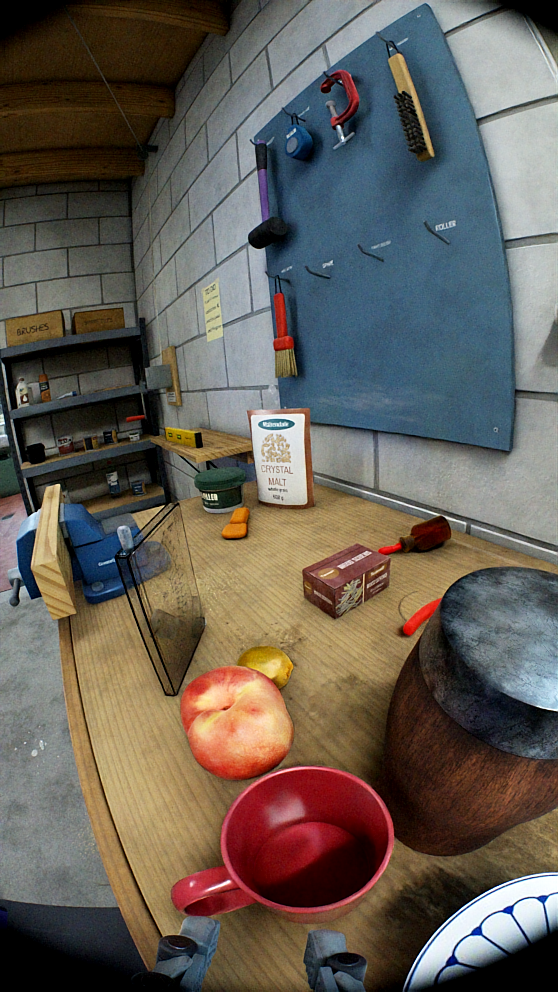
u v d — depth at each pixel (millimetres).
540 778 81
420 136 350
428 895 107
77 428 2130
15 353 1522
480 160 328
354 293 629
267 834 160
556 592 144
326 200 601
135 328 1866
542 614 131
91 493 2267
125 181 1833
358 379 688
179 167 1166
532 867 99
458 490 570
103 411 2205
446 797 105
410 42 280
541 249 332
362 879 126
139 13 435
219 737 194
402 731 136
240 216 899
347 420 747
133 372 2260
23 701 1126
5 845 502
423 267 487
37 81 680
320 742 247
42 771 821
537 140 255
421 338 538
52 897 394
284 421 723
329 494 824
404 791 131
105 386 2176
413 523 631
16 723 1004
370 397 674
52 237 1706
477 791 94
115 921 133
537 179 288
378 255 552
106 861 137
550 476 420
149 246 1709
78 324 1712
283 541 620
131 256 2041
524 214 329
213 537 660
